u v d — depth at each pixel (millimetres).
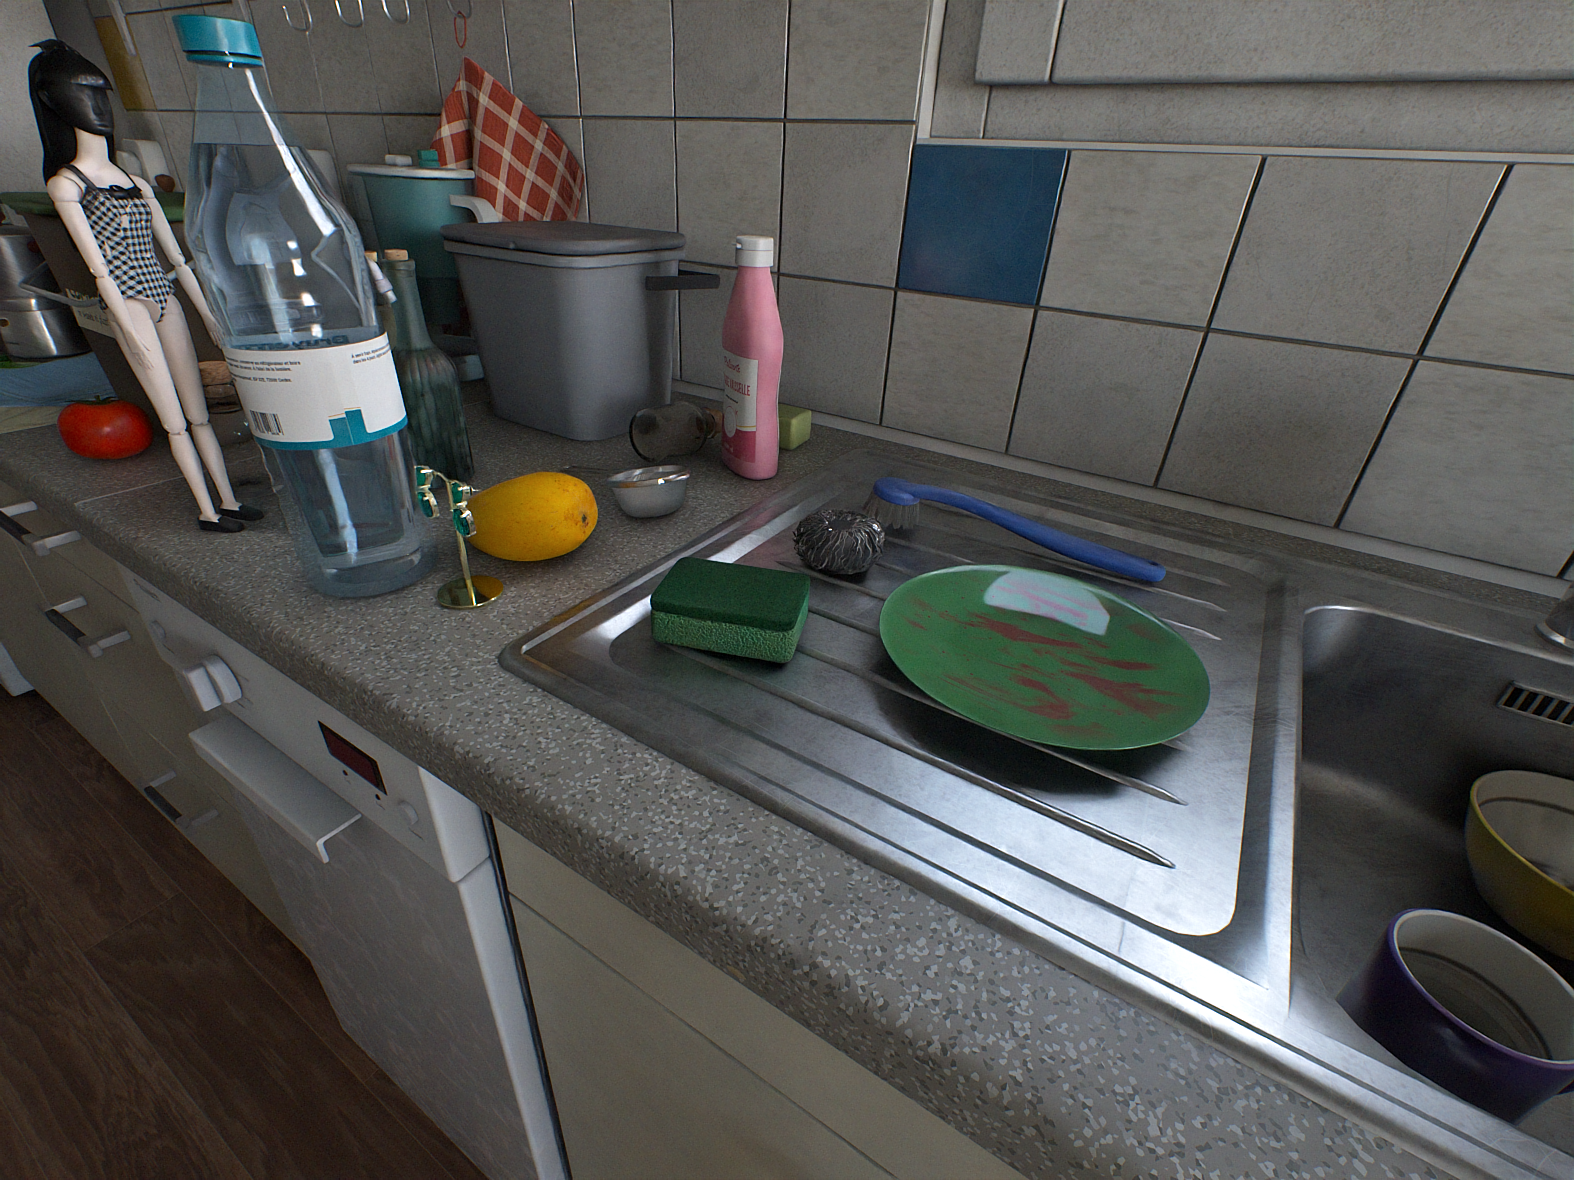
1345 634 558
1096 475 739
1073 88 644
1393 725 566
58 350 988
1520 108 510
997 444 777
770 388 673
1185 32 573
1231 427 654
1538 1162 233
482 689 418
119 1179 934
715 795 356
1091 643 479
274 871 823
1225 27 559
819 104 735
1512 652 509
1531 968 371
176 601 549
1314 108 566
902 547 612
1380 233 550
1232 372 636
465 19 855
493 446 766
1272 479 652
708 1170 535
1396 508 612
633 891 330
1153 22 580
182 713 878
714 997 416
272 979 1166
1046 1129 240
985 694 424
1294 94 569
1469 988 398
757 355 651
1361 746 584
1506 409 551
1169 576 588
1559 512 558
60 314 985
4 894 1274
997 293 715
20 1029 1084
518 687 421
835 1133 407
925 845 332
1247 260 599
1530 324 526
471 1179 950
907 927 298
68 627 852
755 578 484
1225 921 313
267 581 511
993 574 536
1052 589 525
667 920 324
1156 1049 260
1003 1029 264
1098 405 707
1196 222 607
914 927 298
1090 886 325
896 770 383
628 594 513
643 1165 614
